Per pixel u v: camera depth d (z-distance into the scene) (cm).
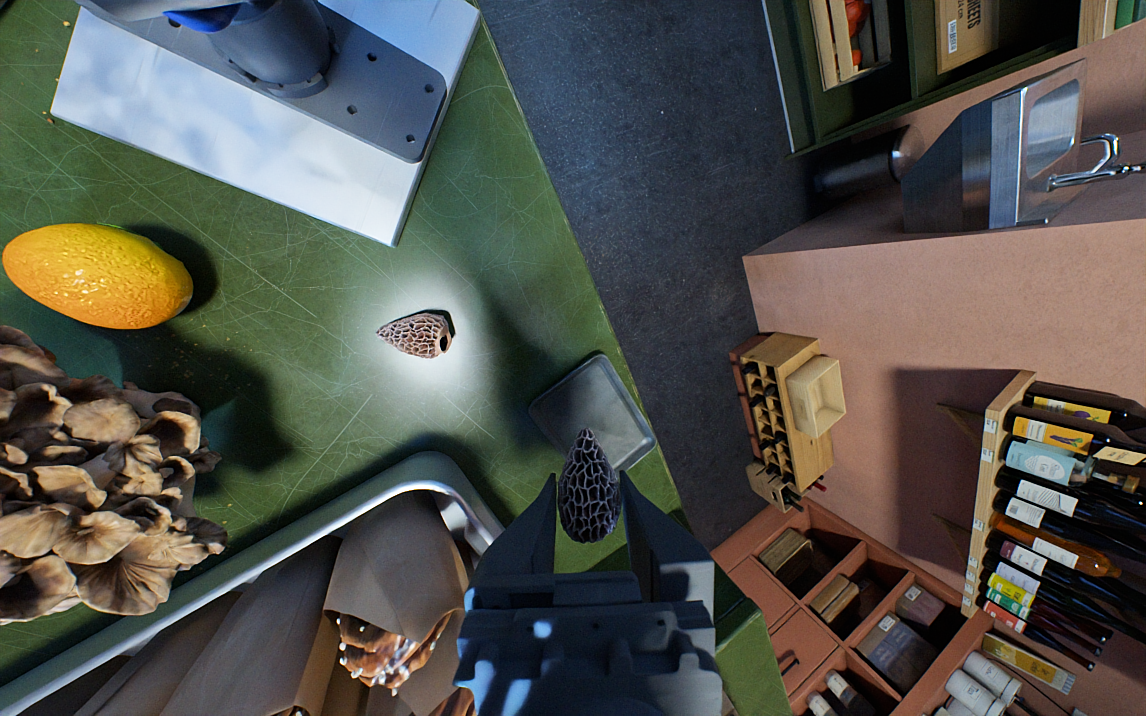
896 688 117.3
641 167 124.7
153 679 17.9
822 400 141.7
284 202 20.5
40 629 20.9
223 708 13.7
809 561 186.3
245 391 23.0
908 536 136.8
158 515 14.8
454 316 27.4
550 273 29.7
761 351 143.4
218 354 22.0
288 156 20.1
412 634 13.6
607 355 33.4
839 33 114.4
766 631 28.4
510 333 29.4
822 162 153.7
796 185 155.0
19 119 16.4
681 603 9.7
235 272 21.5
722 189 139.9
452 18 21.7
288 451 24.8
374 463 27.3
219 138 18.7
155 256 17.0
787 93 139.0
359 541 21.4
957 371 93.2
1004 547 85.6
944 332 91.8
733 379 164.4
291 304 23.1
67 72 15.8
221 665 16.0
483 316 28.3
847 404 135.6
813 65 124.8
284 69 16.9
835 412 136.3
